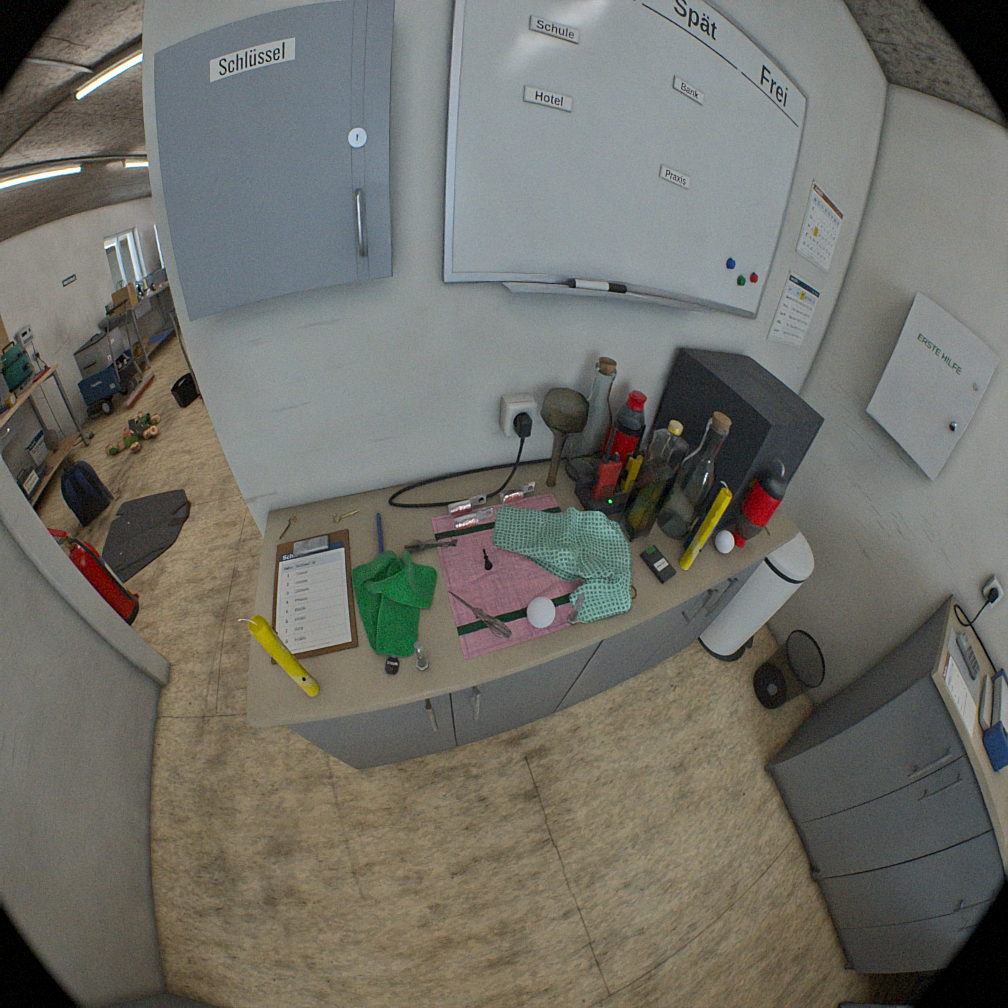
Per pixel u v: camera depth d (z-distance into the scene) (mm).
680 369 804
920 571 659
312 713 451
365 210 380
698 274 666
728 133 439
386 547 684
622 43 314
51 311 1492
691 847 833
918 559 670
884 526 825
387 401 667
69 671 504
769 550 751
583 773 1056
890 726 488
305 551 640
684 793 978
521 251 547
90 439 2094
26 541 397
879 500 843
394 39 269
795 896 583
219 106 205
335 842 814
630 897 740
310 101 256
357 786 960
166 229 307
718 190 530
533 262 566
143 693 866
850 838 507
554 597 637
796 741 958
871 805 474
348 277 431
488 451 835
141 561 1369
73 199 1100
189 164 233
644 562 706
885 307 668
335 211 365
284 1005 359
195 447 2085
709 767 1035
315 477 713
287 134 273
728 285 705
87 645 623
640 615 619
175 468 1914
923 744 360
